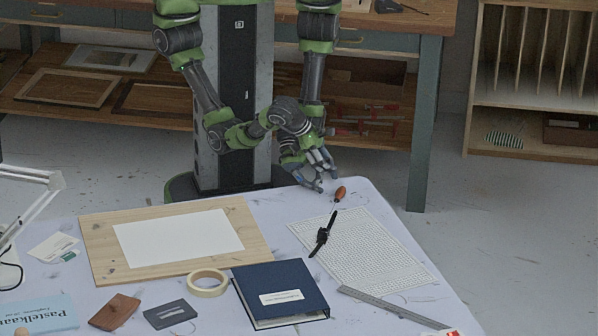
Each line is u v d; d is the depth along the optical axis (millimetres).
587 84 5024
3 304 2913
